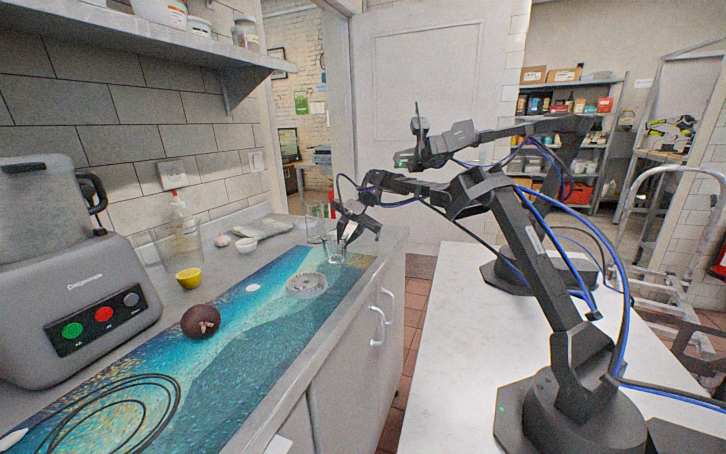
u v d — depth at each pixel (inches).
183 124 36.83
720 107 63.97
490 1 65.73
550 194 28.77
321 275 28.74
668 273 74.58
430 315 27.15
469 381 20.12
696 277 75.77
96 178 22.74
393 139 84.19
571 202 156.49
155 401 16.76
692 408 17.75
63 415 16.12
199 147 39.17
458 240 88.32
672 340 67.40
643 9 133.39
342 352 25.16
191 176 38.53
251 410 16.03
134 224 32.74
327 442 24.26
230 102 42.28
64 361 17.80
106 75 28.90
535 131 26.50
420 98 77.96
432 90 76.27
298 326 22.64
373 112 83.45
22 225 16.93
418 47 73.90
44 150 25.41
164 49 29.97
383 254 34.75
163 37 23.33
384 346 38.63
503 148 82.34
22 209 16.81
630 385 12.96
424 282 95.73
